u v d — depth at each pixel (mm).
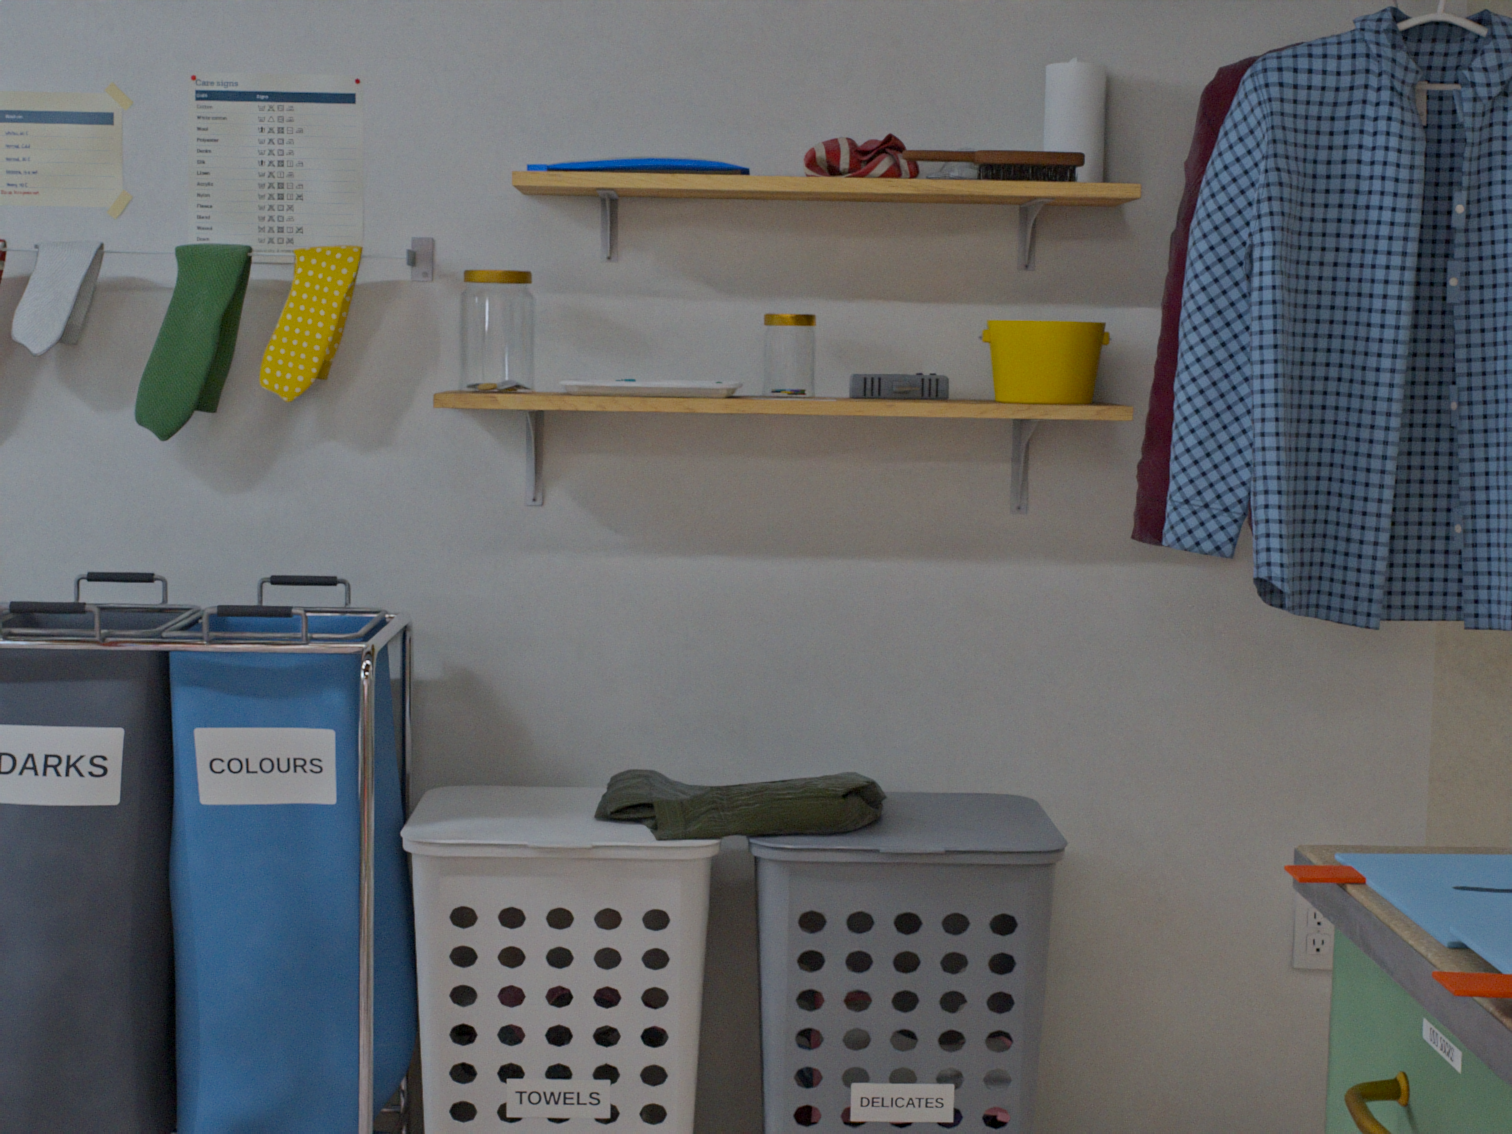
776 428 3262
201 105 3200
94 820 2891
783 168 3225
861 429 3264
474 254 3229
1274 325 2856
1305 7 3217
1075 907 3340
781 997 2931
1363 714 3320
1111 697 3310
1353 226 2907
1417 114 2886
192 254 3133
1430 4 3220
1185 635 3303
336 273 3133
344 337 3237
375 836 2947
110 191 3210
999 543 3285
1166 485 3107
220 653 2891
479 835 2910
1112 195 3040
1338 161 2901
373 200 3219
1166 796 3326
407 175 3216
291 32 3193
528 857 2896
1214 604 3300
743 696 3300
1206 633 3304
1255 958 3353
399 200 3219
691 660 3293
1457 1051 1299
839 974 2927
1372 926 1376
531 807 3078
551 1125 2950
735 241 3234
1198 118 3094
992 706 3308
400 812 3076
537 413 3250
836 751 3310
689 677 3295
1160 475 3110
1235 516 2960
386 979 2967
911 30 3210
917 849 2877
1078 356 3091
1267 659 3309
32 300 3136
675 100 3213
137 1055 2948
